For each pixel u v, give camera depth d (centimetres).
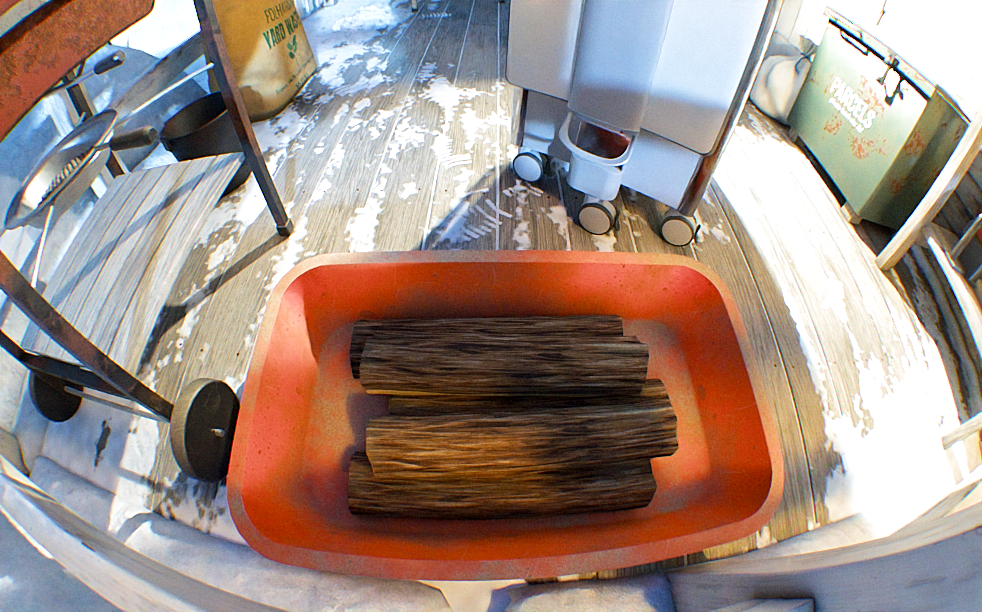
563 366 49.1
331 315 61.3
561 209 81.1
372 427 43.6
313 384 57.0
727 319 53.9
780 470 40.2
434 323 57.3
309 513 45.9
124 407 44.8
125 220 48.5
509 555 37.4
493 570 35.4
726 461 48.5
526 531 46.6
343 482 49.6
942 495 40.4
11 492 15.6
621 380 49.2
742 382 49.0
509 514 45.2
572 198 83.2
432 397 51.9
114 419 50.6
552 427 44.6
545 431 44.2
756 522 36.8
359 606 36.7
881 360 62.0
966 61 36.8
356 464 46.7
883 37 55.1
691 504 48.1
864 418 54.4
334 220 78.0
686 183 64.8
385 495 44.3
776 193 91.8
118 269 42.6
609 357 49.5
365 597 38.0
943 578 6.5
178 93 99.4
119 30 24.6
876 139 69.3
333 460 51.3
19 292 16.9
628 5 38.2
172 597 16.4
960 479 40.8
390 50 132.5
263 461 43.0
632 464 47.5
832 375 60.2
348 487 44.5
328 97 109.7
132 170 84.6
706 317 58.3
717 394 53.3
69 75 35.0
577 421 45.0
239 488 38.0
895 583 10.2
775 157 103.9
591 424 44.7
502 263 57.9
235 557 39.4
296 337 55.2
